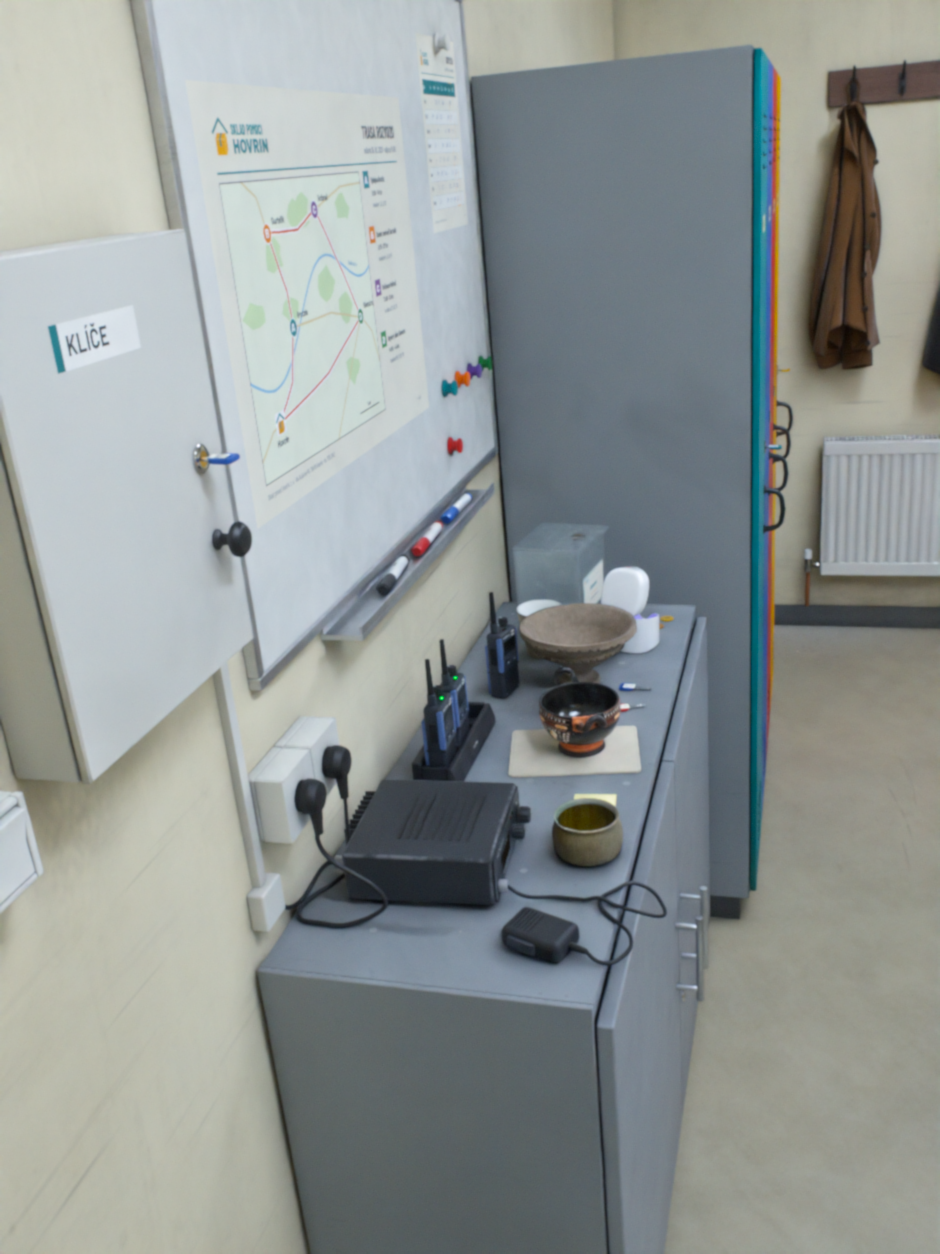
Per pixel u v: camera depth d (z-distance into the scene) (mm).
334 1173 1450
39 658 886
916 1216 1887
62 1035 1011
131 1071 1117
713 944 2570
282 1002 1360
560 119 2095
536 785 1696
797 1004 2370
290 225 1386
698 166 2064
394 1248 1474
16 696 907
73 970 1024
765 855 2872
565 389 2282
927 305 3685
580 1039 1262
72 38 993
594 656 1919
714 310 2151
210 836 1257
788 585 4154
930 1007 2330
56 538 870
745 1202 1940
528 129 2116
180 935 1200
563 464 2341
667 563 2363
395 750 1822
